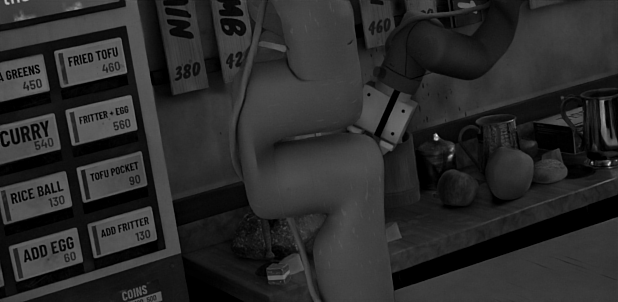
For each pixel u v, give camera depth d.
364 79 2.421
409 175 2.342
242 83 1.443
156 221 1.806
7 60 1.662
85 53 1.709
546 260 1.903
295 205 1.506
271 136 1.472
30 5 1.665
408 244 2.120
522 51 2.617
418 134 2.482
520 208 2.228
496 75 2.589
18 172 1.690
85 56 1.709
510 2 1.973
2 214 1.680
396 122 2.139
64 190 1.719
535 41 2.632
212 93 2.254
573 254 1.912
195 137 2.248
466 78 2.094
